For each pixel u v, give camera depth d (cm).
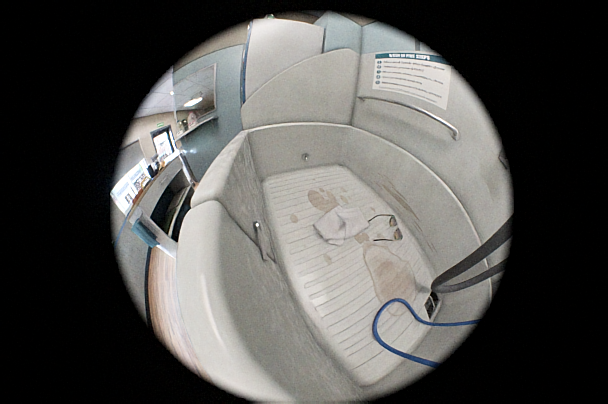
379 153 49.1
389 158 44.6
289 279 31.3
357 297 27.4
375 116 41.5
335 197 58.3
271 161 59.1
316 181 66.5
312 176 70.3
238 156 18.8
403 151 35.5
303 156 64.7
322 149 67.1
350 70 24.1
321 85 33.7
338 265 35.4
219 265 5.1
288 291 25.7
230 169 13.3
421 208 35.2
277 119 44.3
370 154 55.2
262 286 10.9
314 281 31.3
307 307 25.4
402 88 14.7
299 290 29.1
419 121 20.7
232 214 11.9
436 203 26.6
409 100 17.3
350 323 20.9
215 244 5.8
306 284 30.5
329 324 21.3
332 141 64.8
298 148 60.1
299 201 54.5
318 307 25.4
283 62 16.5
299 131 51.8
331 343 15.7
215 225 6.6
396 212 50.8
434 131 16.4
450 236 19.5
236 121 68.2
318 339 16.9
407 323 14.3
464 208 12.6
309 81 30.2
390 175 48.0
